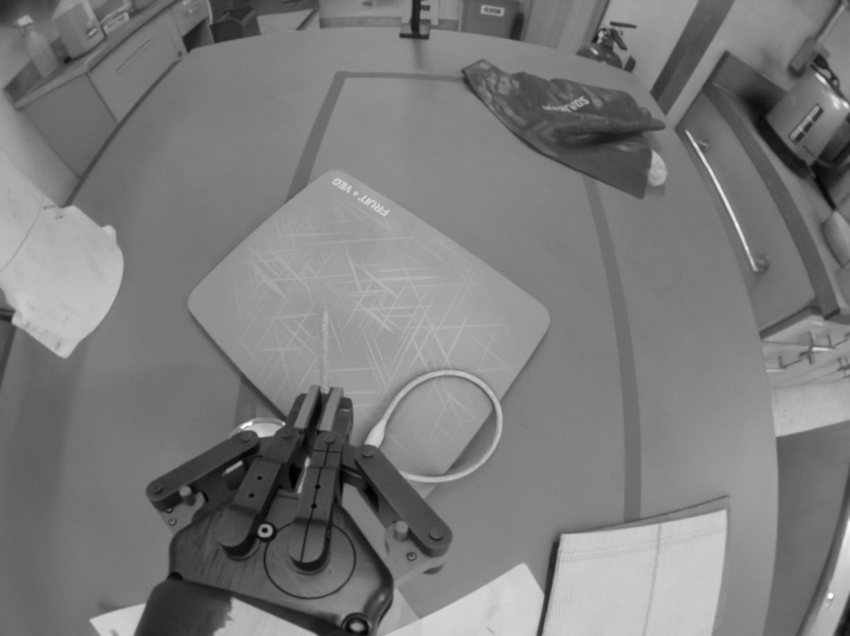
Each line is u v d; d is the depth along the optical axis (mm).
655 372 312
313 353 292
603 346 320
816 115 293
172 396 279
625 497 264
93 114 661
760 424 291
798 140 359
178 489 108
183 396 280
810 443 469
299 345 294
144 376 283
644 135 475
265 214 360
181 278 326
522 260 352
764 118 429
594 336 324
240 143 408
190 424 271
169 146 410
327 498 113
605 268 356
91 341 291
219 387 286
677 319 338
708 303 350
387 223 347
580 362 313
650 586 220
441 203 375
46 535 197
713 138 552
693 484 267
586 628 207
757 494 257
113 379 278
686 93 578
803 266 358
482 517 258
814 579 244
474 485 268
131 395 274
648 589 219
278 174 384
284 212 348
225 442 136
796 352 554
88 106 627
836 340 461
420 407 280
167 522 99
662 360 318
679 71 529
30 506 204
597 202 394
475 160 406
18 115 519
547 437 285
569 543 241
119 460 248
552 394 300
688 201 420
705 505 253
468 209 373
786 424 1102
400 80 476
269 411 282
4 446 223
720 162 546
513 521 257
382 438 264
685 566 225
